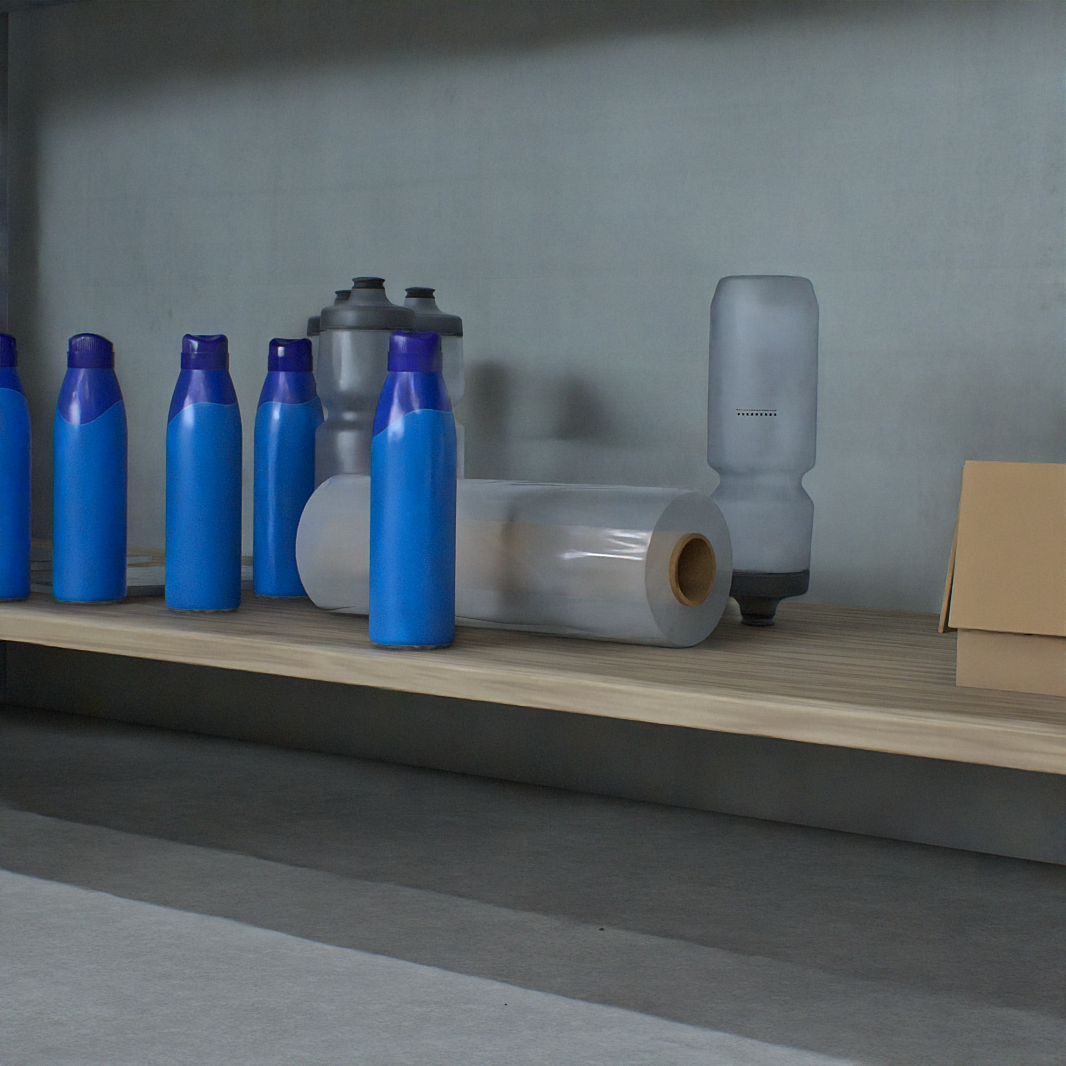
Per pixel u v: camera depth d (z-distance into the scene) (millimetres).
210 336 1767
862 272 1973
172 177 2503
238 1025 1374
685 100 2081
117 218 2560
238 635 1610
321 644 1563
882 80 1955
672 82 2089
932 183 1929
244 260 2438
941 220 1925
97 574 1798
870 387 1972
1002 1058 1330
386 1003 1428
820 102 1993
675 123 2089
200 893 1724
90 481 1792
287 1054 1317
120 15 2546
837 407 1993
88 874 1784
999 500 1373
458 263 2254
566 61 2163
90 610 1766
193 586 1746
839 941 1605
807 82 2001
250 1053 1317
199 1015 1394
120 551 1810
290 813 2047
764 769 2053
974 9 1899
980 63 1897
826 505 2003
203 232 2476
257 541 1872
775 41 2020
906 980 1502
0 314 2607
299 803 2096
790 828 2012
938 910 1705
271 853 1873
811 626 1729
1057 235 1860
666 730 2118
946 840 1941
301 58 2377
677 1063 1311
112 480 1800
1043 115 1864
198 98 2473
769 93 2025
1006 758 1216
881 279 1962
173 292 2508
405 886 1759
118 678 2585
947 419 1927
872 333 1969
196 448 1740
